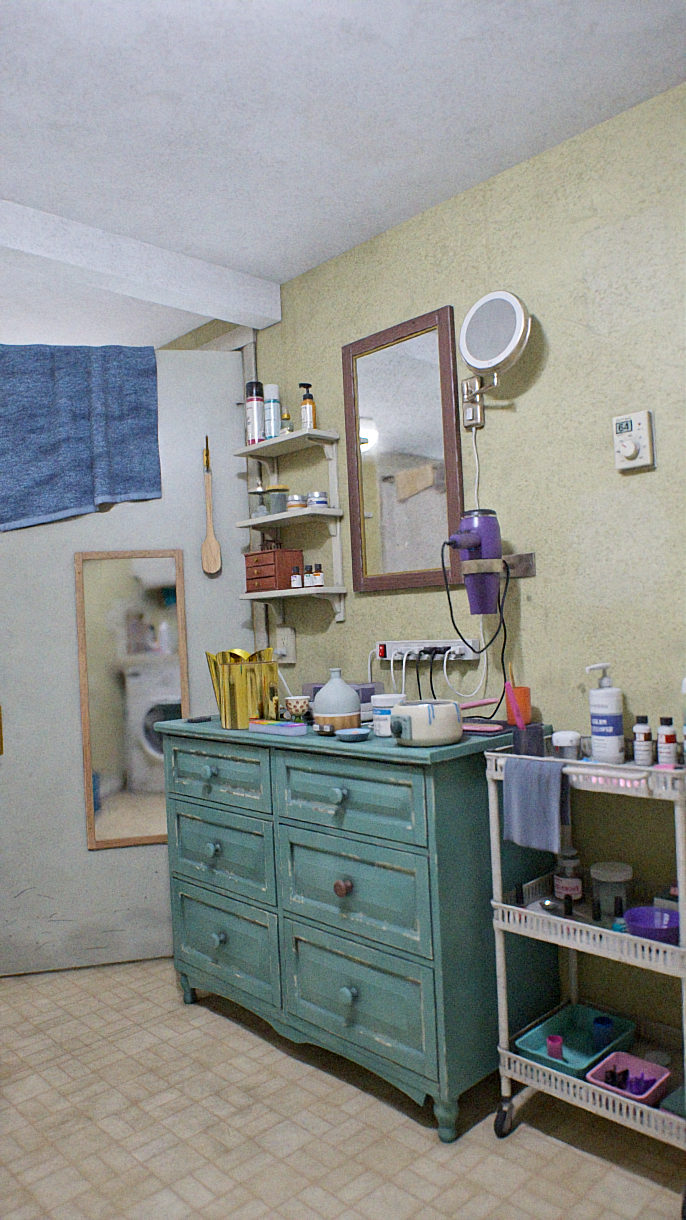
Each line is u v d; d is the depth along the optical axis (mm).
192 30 1482
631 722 1818
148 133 1796
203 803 2246
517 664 2033
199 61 1568
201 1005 2347
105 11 1420
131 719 2682
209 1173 1601
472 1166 1586
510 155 1956
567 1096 1572
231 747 2141
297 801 1964
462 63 1611
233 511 2782
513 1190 1510
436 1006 1657
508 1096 1683
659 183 1740
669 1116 1421
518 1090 1842
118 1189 1560
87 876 2642
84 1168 1627
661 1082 1536
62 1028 2235
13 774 2603
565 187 1904
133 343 3136
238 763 2133
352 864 1832
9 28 1444
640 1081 1559
